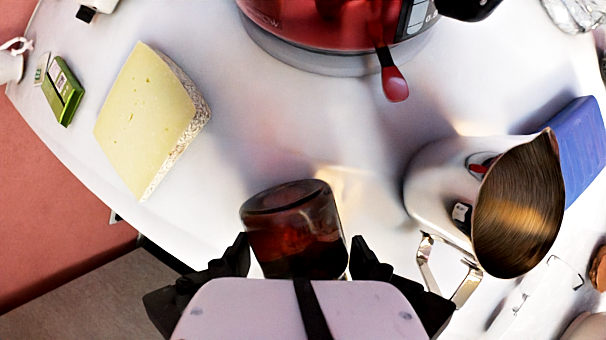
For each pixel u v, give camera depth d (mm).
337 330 72
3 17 187
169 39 221
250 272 225
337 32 137
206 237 228
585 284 178
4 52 195
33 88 258
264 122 215
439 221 129
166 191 230
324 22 130
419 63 196
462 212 104
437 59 194
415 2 110
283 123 213
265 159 217
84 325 492
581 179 147
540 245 100
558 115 167
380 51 153
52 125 252
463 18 117
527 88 182
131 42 227
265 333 70
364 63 188
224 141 220
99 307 597
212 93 219
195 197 227
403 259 209
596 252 174
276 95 212
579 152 147
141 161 212
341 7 116
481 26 184
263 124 215
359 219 211
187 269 1106
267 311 82
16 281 397
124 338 555
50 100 226
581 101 149
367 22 126
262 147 217
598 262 160
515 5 175
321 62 192
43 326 373
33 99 259
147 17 223
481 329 202
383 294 96
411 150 202
